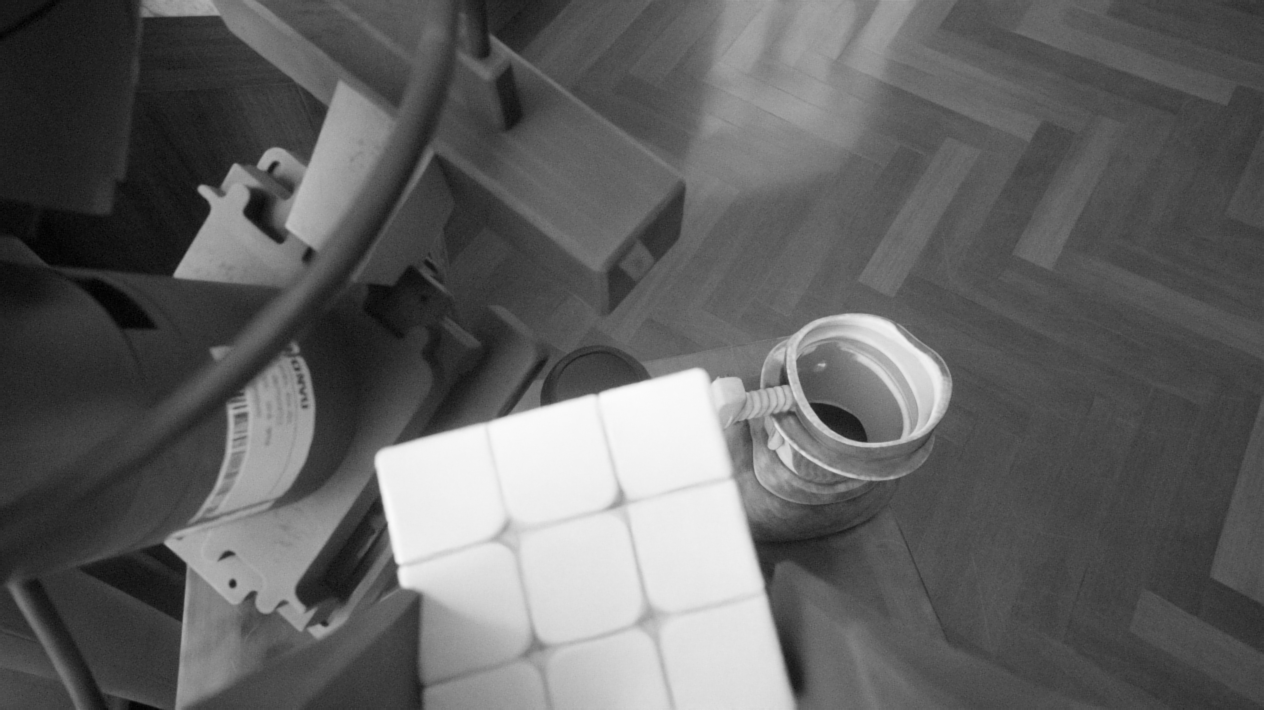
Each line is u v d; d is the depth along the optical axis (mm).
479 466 131
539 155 176
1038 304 1561
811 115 1772
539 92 182
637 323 1488
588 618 129
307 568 208
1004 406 1451
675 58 1832
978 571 1304
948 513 1347
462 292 1497
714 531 130
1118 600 1299
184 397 88
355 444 204
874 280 1568
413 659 126
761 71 1828
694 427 132
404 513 131
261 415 173
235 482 172
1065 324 1543
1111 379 1490
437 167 184
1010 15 1950
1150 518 1368
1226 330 1555
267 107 800
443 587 130
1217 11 1974
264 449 176
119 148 138
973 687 87
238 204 211
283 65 207
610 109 1746
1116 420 1451
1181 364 1514
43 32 121
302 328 89
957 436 1416
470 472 131
